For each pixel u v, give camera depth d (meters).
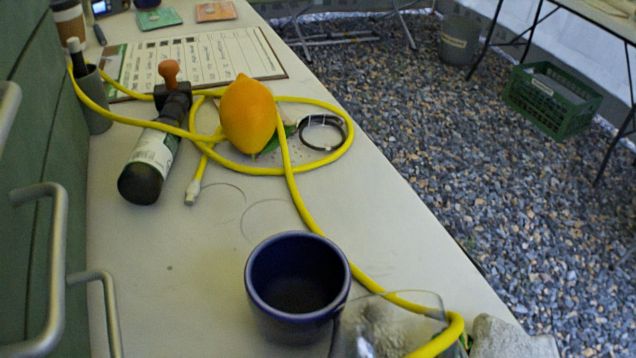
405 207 0.398
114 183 0.398
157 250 0.337
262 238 0.357
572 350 0.992
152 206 0.377
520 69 1.924
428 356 0.177
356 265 0.341
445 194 1.488
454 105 2.023
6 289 0.150
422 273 0.337
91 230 0.347
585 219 1.421
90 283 0.303
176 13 0.790
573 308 1.111
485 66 2.455
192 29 0.735
